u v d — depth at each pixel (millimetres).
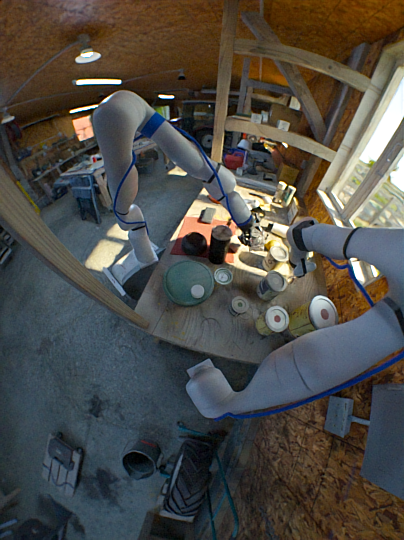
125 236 2240
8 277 1671
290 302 722
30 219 110
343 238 181
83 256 2010
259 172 1598
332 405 374
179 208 2641
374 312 128
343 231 187
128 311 438
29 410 746
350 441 217
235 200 431
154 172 3588
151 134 241
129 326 1546
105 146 200
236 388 1269
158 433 971
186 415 1104
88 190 1851
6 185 66
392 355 249
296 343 173
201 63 1027
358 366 105
